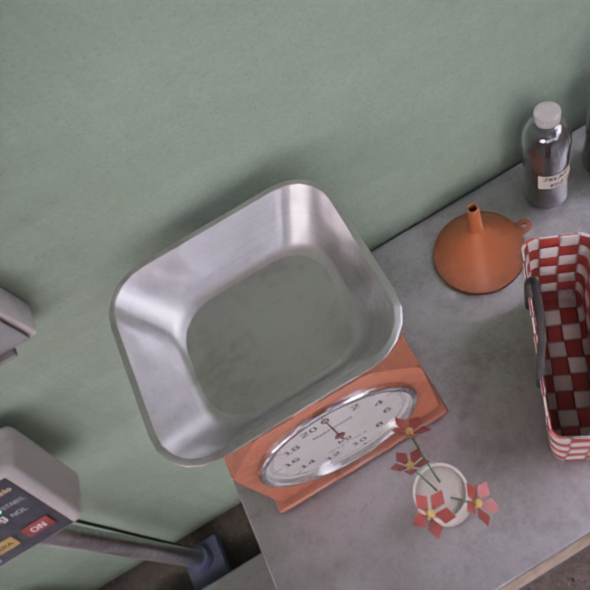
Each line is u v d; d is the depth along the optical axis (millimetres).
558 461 888
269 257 775
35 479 909
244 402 704
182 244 741
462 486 837
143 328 733
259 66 717
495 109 974
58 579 1534
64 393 996
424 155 976
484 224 988
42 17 571
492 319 996
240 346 734
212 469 1476
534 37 895
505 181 1096
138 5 603
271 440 742
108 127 685
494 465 903
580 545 1321
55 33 586
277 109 775
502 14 833
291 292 751
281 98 765
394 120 887
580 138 1102
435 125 936
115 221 786
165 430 657
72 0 572
